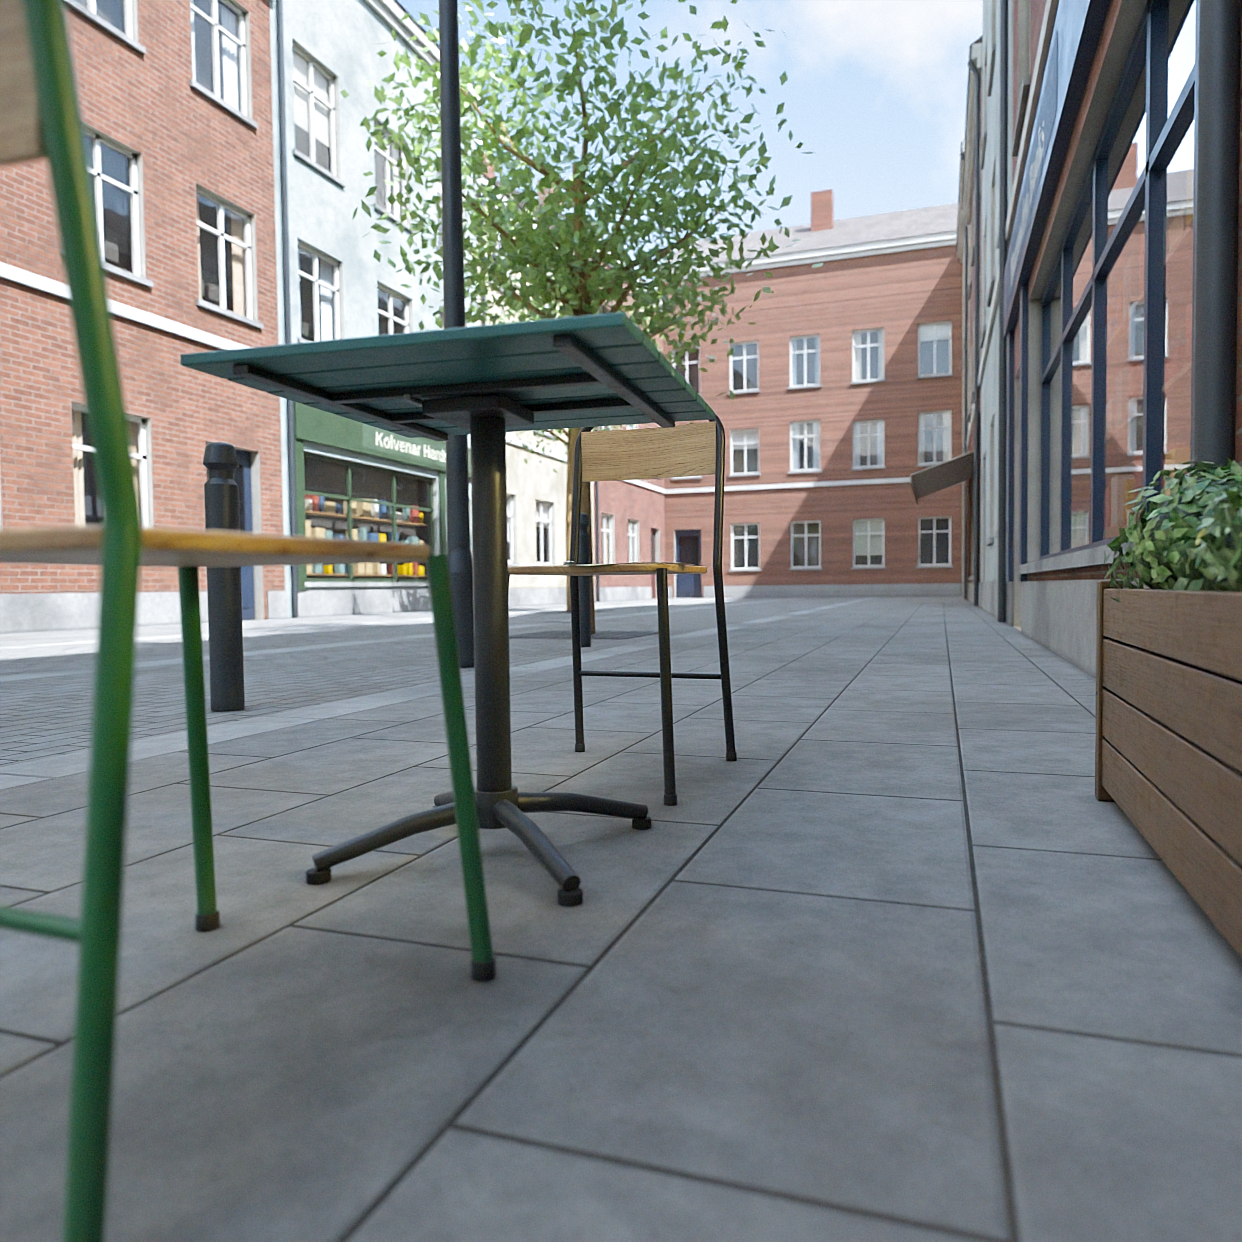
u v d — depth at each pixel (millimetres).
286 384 1230
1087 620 3998
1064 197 5104
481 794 1362
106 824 544
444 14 4580
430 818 1330
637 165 7061
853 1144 656
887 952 998
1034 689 3436
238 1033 832
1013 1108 699
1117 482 4748
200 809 1065
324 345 1107
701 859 1346
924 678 3883
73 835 1521
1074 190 5014
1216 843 994
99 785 545
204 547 646
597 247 7022
